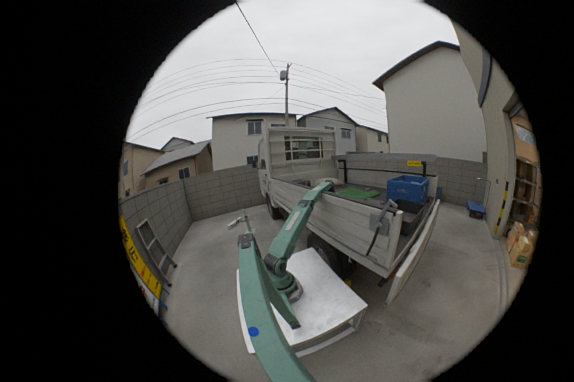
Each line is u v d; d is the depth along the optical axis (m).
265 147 1.901
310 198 0.713
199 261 1.071
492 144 1.063
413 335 0.398
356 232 0.627
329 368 0.268
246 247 0.173
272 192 1.932
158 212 0.767
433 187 1.358
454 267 0.863
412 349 0.278
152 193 0.635
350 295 0.510
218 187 2.694
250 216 2.739
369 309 0.755
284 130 1.968
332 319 0.385
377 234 0.496
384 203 1.339
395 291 0.491
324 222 0.860
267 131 1.736
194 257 1.103
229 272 1.073
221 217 2.641
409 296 0.776
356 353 0.382
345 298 0.495
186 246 1.264
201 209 2.404
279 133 1.925
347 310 0.427
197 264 1.002
